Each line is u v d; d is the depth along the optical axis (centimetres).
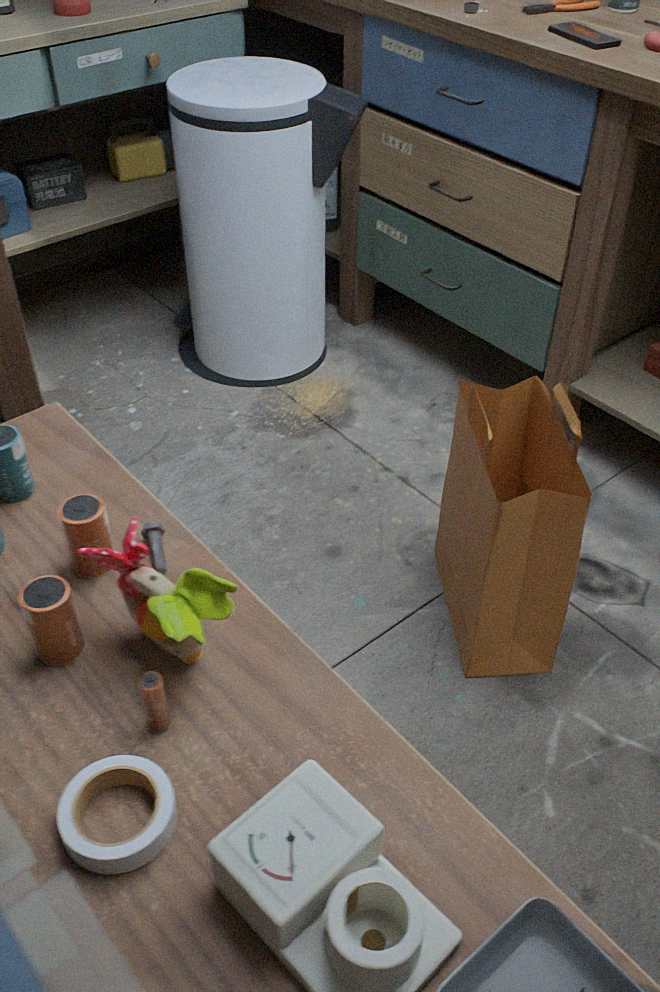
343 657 163.7
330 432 213.5
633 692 158.6
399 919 48.6
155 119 256.7
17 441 72.8
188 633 57.4
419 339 244.9
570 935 48.5
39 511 75.1
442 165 197.0
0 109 190.3
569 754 149.1
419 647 165.5
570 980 47.8
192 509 192.8
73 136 243.4
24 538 72.7
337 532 188.0
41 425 83.9
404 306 258.1
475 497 145.7
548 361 198.4
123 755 55.8
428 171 201.1
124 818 54.7
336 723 59.9
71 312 253.5
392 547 184.9
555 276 185.9
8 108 191.3
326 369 233.5
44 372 231.0
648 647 166.1
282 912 46.0
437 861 52.9
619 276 198.0
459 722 153.5
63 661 63.0
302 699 61.3
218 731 59.3
